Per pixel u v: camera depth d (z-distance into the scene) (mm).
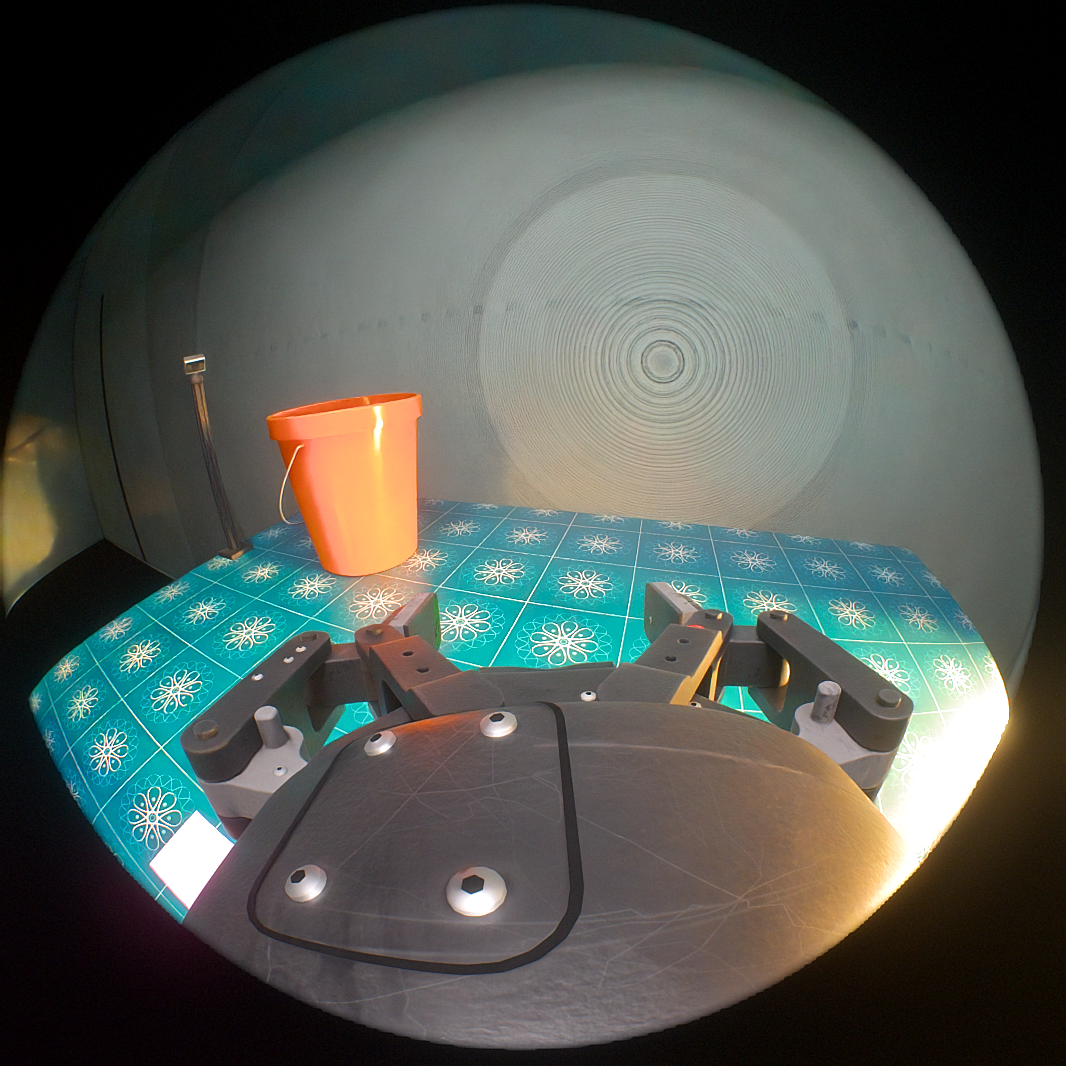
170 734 301
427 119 672
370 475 562
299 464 534
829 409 683
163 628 474
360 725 356
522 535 765
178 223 1036
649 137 570
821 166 451
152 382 1468
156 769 253
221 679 395
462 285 848
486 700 58
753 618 489
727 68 377
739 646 96
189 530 1793
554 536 756
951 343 482
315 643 97
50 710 231
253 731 61
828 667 66
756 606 513
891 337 561
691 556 661
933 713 266
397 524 632
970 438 536
